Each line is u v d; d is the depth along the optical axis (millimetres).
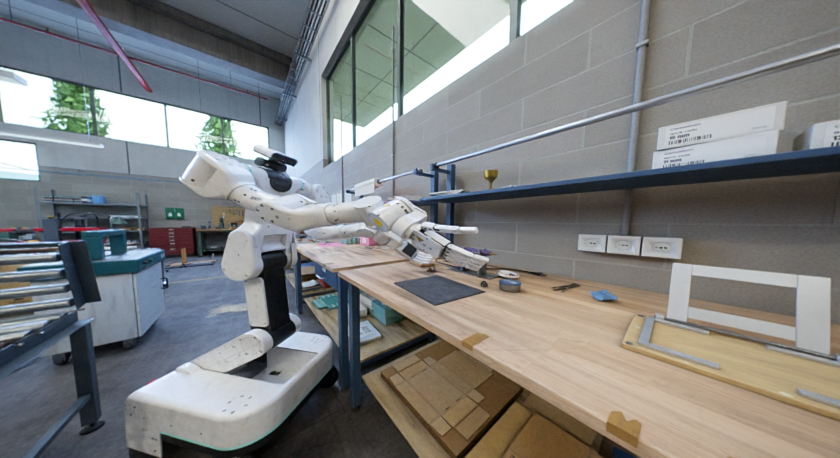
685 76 648
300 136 4902
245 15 3876
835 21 483
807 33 507
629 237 726
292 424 940
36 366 1299
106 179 4695
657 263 709
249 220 827
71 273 886
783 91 533
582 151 852
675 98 540
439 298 621
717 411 257
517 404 841
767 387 284
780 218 542
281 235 923
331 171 3287
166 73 5126
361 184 1904
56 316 840
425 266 1059
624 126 756
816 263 510
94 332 1363
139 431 747
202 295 2542
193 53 4043
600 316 516
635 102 717
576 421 808
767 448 215
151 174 5088
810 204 513
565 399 276
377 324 1578
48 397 1074
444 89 1410
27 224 4160
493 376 1012
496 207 1154
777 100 539
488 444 690
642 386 296
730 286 603
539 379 308
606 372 323
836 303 495
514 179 1071
